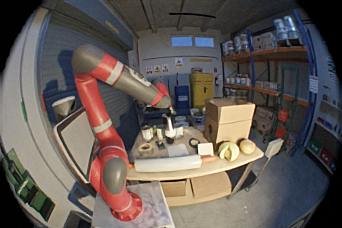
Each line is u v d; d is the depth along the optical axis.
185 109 3.816
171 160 0.562
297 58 0.706
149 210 0.384
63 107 0.160
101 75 0.243
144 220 0.324
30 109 0.229
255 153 0.565
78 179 0.627
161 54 3.676
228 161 0.577
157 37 3.366
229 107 0.561
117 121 1.829
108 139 0.394
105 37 1.236
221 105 0.824
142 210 0.382
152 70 3.925
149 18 2.110
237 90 3.514
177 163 0.548
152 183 0.566
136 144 0.900
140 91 0.354
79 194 0.580
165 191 0.896
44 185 0.217
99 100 0.373
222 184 0.947
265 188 0.780
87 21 0.557
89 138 0.288
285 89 1.590
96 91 0.360
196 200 0.863
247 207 0.671
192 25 3.030
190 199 0.889
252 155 0.558
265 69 2.265
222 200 0.911
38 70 0.228
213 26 2.902
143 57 3.692
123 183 0.289
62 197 0.354
